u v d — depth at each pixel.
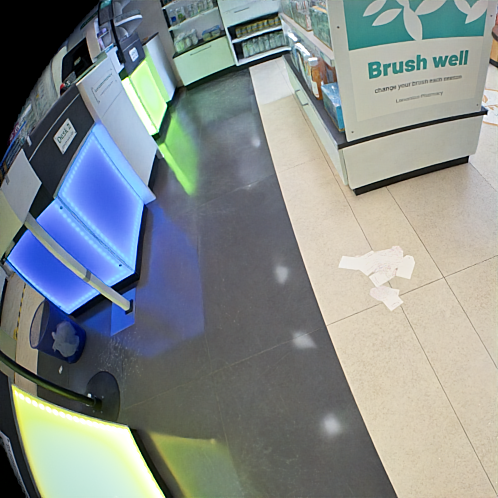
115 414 0.925
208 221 1.397
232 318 1.138
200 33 2.105
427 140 1.277
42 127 0.467
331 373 1.034
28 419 0.348
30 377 0.545
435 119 1.189
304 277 1.217
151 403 0.967
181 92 2.398
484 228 1.316
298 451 0.909
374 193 1.430
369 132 1.124
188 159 1.697
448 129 1.264
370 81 0.931
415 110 1.113
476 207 1.377
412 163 1.365
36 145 0.458
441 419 0.954
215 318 1.139
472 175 1.485
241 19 1.949
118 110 1.130
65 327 0.941
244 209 1.420
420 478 0.867
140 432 0.908
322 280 1.208
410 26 0.791
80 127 0.789
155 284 1.229
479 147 1.604
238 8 1.831
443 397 0.988
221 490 0.834
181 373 1.029
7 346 0.911
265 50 2.481
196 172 1.613
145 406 0.959
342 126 1.135
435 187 1.442
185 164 1.672
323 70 1.324
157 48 1.806
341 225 1.340
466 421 0.948
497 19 1.904
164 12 1.597
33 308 1.193
